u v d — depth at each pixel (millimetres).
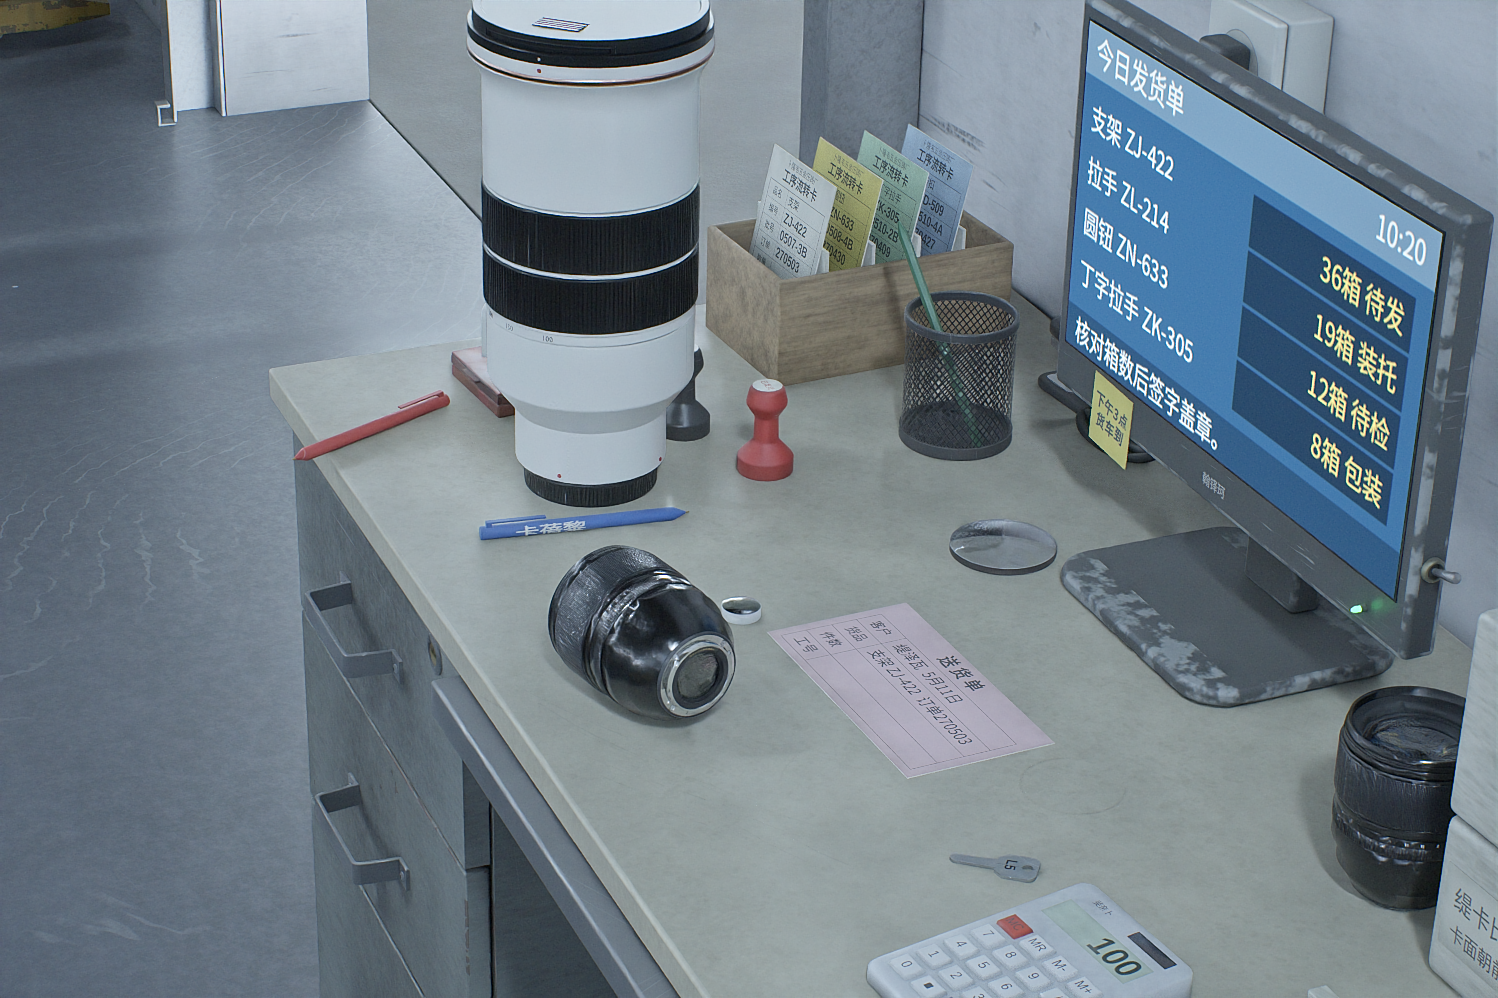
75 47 5273
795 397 2276
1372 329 1738
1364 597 1791
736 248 2312
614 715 1861
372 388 2273
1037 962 1613
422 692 2085
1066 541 2079
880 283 2293
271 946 2922
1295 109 1793
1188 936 1666
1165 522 2108
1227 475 1914
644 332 2033
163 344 4167
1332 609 1972
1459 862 1595
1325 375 1790
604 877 1734
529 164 1978
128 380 4061
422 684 2081
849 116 2581
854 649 1938
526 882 2080
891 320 2311
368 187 4710
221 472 3824
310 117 4985
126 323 4227
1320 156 1759
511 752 1877
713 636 1814
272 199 4656
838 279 2274
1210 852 1741
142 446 3884
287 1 4942
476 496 2119
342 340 4193
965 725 1858
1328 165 1752
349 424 2217
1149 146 1936
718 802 1776
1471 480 1952
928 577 2028
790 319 2270
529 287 2015
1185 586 1996
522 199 1992
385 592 2134
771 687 1895
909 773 1808
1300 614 1966
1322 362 1791
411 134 4924
